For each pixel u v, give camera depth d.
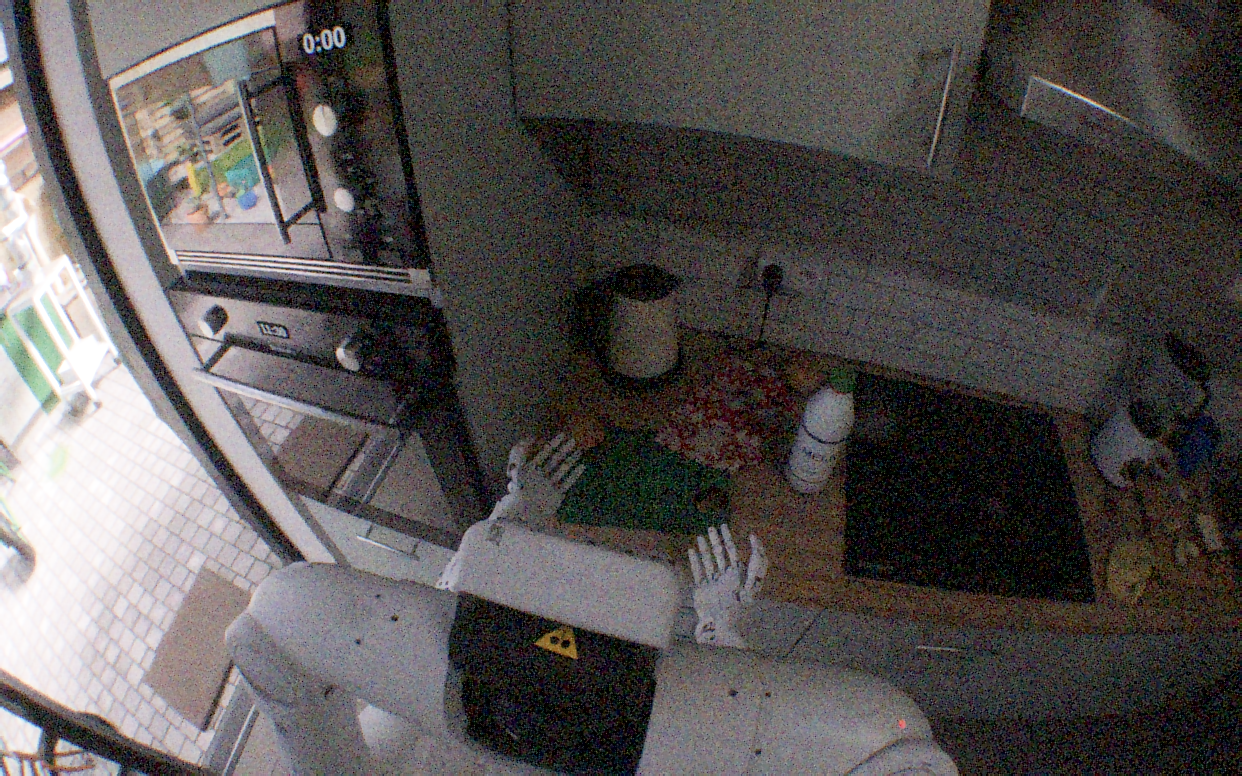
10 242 1.536
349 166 0.519
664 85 0.632
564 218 1.010
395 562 1.315
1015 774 1.207
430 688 0.298
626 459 1.040
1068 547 0.853
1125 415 0.911
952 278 1.016
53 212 2.191
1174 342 0.755
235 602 1.641
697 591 0.747
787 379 1.153
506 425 0.938
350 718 0.393
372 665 0.304
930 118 0.556
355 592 0.337
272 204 0.525
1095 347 0.982
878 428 1.086
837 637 0.986
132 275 0.787
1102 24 0.357
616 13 0.574
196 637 1.522
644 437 1.077
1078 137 0.383
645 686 0.272
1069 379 1.067
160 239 0.754
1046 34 0.382
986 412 1.115
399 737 0.497
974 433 1.072
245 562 1.788
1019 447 1.040
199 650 1.488
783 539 0.921
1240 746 0.871
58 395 2.138
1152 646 0.787
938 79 0.517
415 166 0.524
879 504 0.957
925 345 1.152
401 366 0.688
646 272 1.047
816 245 1.071
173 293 0.735
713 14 0.548
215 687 1.395
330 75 0.441
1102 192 0.750
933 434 1.072
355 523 1.211
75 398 2.403
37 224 2.074
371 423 0.708
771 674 0.307
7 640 1.233
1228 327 0.761
